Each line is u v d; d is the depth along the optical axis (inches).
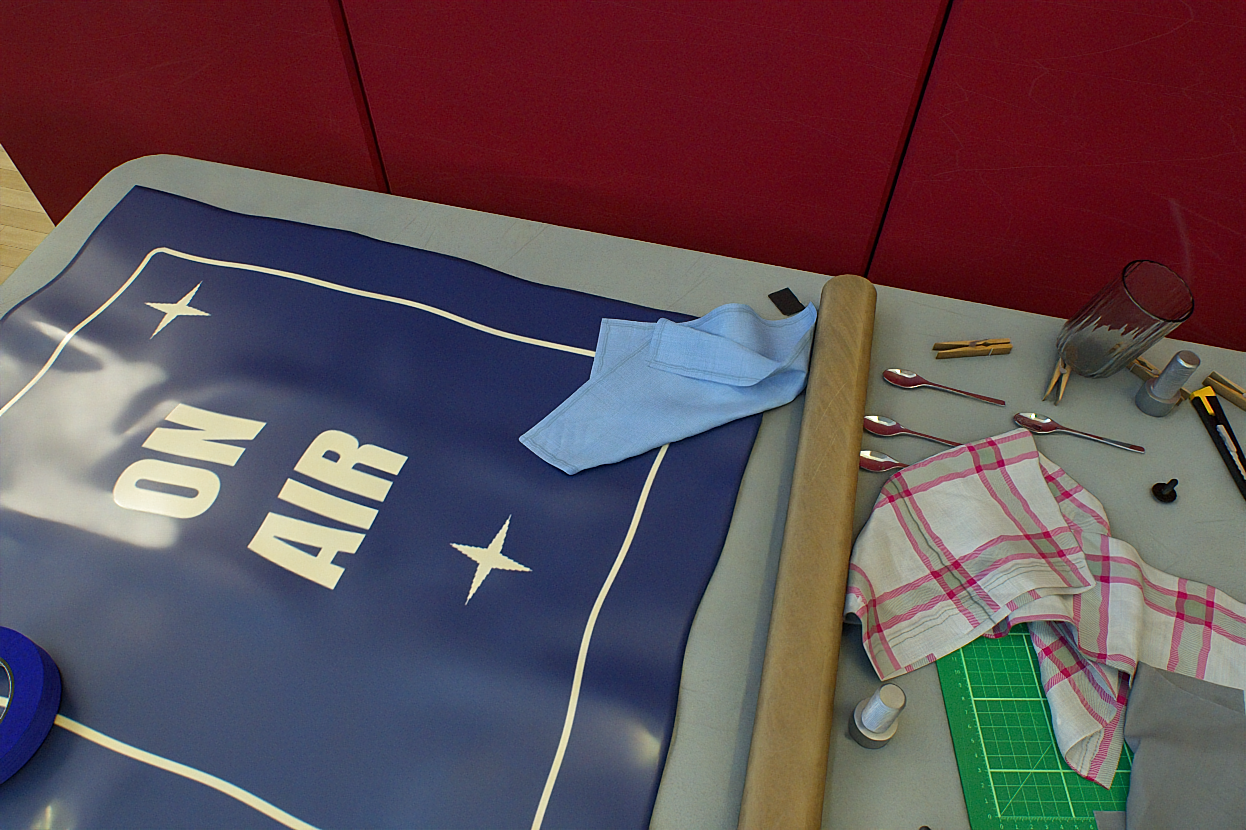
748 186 37.83
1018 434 30.19
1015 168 33.95
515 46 35.44
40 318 33.82
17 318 33.81
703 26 32.73
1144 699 25.04
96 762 24.43
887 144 34.56
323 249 36.37
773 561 28.19
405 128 40.22
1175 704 25.24
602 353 33.07
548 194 41.10
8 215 80.88
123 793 23.91
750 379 31.35
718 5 31.96
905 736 24.97
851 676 25.99
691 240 41.03
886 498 28.78
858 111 33.79
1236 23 28.06
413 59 37.18
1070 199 34.37
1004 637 26.59
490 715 25.20
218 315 34.31
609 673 25.88
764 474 30.12
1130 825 23.14
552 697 25.41
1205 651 26.13
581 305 34.59
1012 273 37.81
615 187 39.75
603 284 35.40
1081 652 25.45
